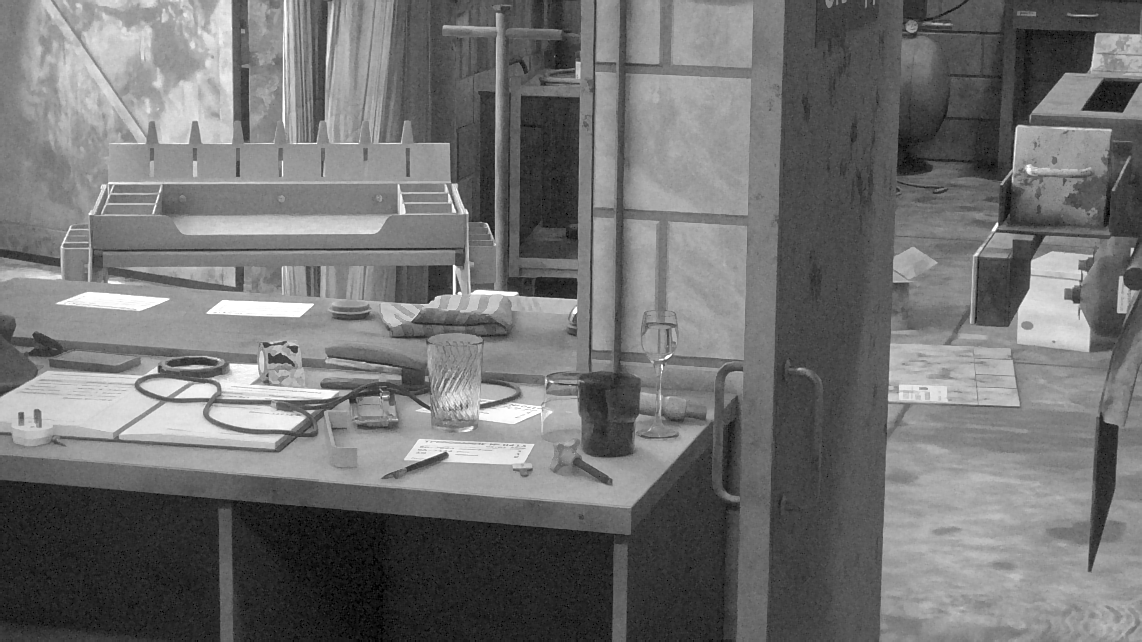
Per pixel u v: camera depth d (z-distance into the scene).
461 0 10.195
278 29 8.832
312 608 3.612
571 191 9.913
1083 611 5.915
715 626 3.719
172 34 9.101
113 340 3.989
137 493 3.968
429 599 3.878
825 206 3.211
